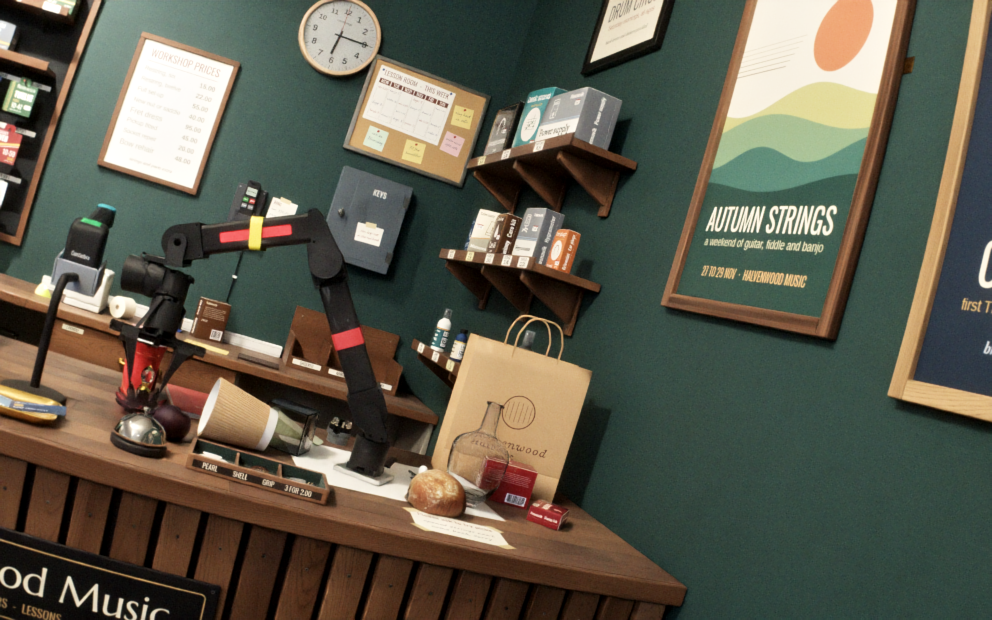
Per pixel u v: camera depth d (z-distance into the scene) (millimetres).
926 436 993
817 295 1262
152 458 1133
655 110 2007
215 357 2621
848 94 1312
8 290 2422
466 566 1225
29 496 1048
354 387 1439
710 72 1800
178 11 2852
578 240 2016
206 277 2978
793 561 1150
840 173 1285
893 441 1044
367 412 1430
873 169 1202
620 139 2152
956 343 977
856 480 1086
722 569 1292
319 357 3105
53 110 2723
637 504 1585
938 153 1101
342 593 1185
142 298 2909
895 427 1048
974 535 876
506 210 2858
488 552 1235
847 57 1337
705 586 1317
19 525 1045
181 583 1101
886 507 1020
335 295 1427
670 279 1674
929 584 914
